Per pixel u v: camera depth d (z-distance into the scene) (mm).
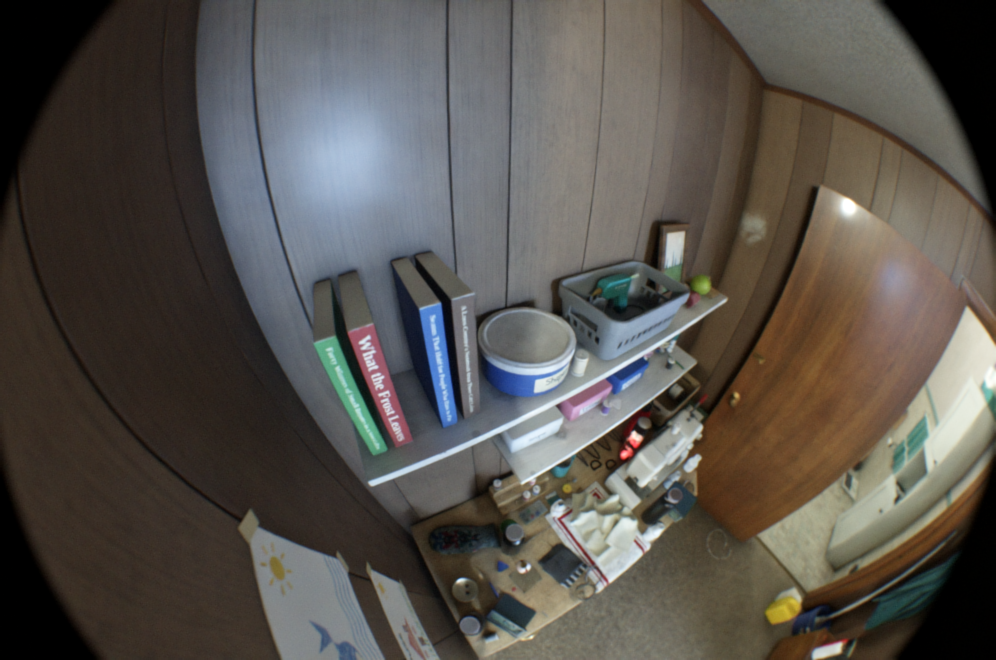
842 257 558
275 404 332
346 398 322
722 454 1336
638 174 561
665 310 556
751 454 1158
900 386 364
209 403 171
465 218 439
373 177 334
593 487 1093
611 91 406
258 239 291
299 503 275
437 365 369
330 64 213
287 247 321
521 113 372
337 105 252
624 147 499
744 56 446
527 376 469
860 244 465
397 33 223
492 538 925
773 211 854
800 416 874
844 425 649
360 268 397
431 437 437
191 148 156
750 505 1184
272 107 209
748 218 985
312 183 295
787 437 949
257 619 92
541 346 494
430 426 453
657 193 629
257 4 101
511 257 527
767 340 978
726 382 1352
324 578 224
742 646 654
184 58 80
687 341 1428
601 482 1112
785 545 1102
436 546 891
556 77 353
